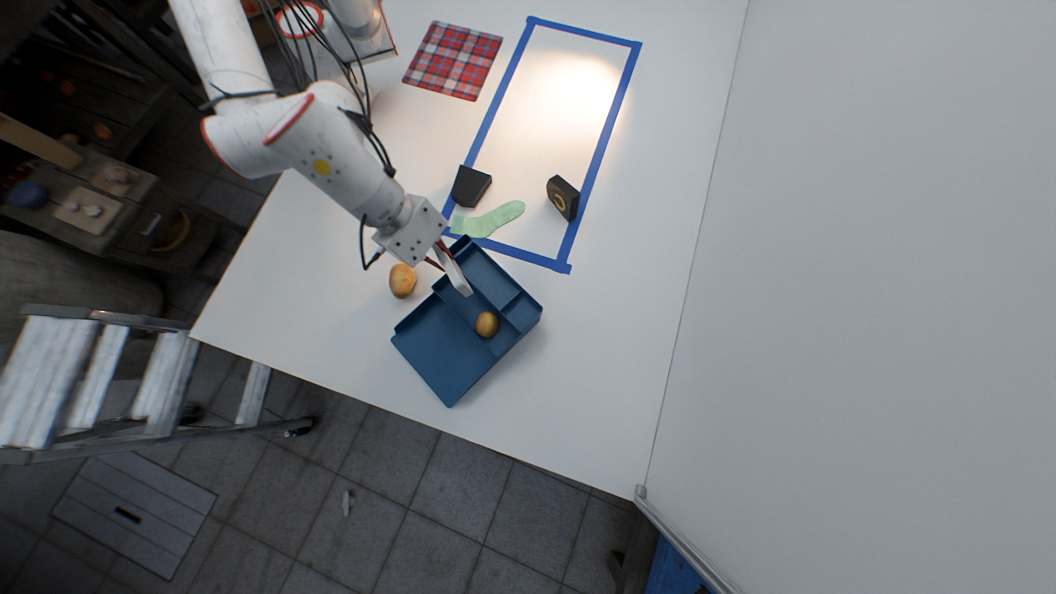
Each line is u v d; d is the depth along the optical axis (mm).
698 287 723
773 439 401
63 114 1578
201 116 1931
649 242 809
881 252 343
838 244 399
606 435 700
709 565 419
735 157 749
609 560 1335
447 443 1468
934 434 255
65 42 2042
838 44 519
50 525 1408
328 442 1476
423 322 761
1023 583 194
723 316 591
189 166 1847
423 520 1394
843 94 473
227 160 383
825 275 403
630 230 817
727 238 667
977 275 260
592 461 688
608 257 800
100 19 1353
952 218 290
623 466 685
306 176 342
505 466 1442
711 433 520
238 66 370
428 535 1380
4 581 1359
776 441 395
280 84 1982
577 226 822
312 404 1518
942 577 227
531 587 1329
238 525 1399
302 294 788
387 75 949
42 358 830
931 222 305
